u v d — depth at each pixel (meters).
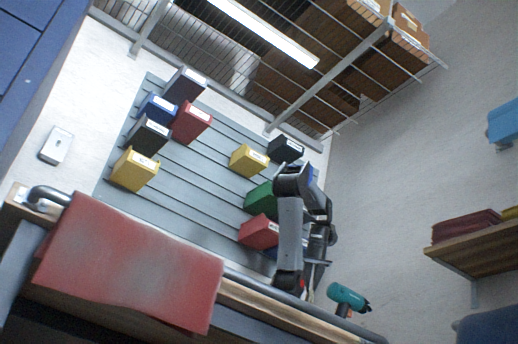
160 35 2.033
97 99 1.857
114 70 1.939
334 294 1.469
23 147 1.650
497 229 1.170
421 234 1.651
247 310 1.086
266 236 1.855
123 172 1.684
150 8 2.143
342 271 1.918
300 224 1.378
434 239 1.339
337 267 1.956
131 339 1.524
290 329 1.135
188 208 1.898
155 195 1.843
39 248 0.836
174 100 1.990
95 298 0.826
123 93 1.925
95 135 1.802
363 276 1.801
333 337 1.146
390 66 1.920
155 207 1.826
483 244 1.230
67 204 0.858
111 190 1.758
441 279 1.496
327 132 2.470
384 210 1.870
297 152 2.101
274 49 2.176
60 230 0.808
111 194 1.753
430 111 1.905
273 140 2.179
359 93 2.205
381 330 1.608
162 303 0.868
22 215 0.906
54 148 1.655
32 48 0.979
